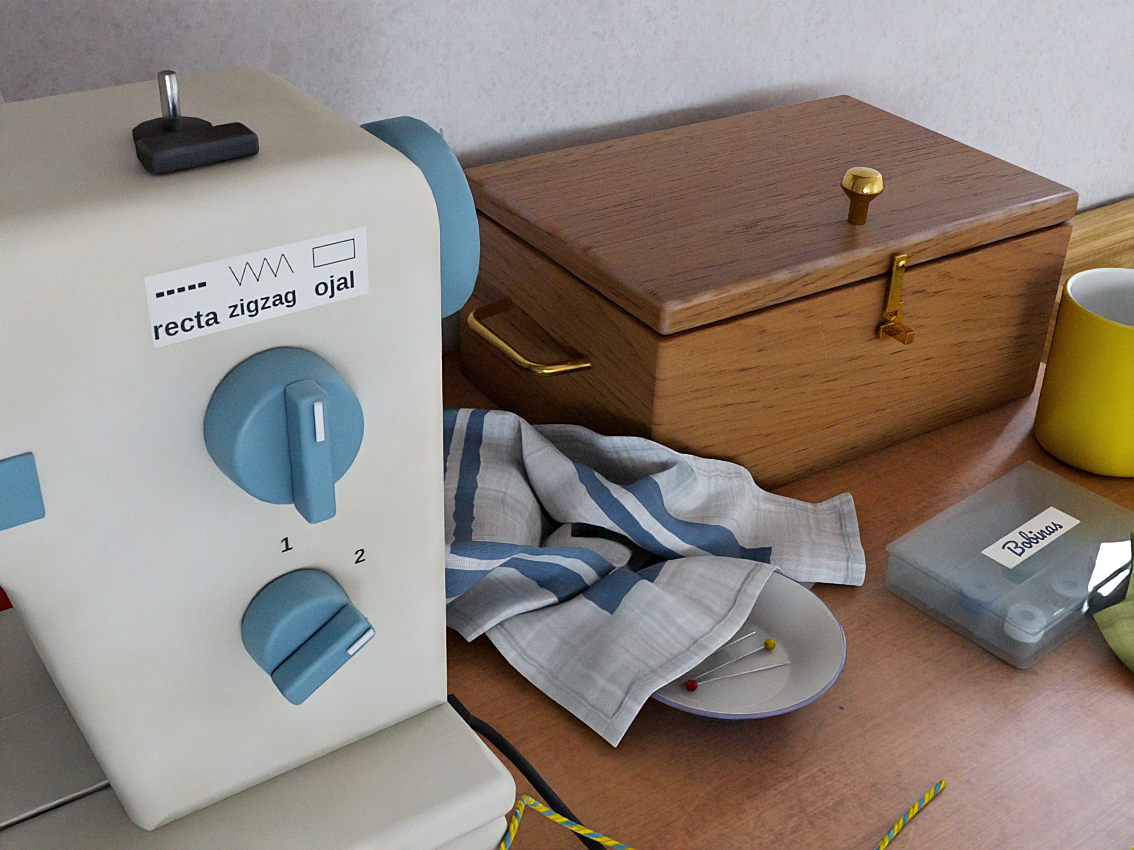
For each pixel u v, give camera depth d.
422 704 0.479
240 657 0.420
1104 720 0.614
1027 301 0.812
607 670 0.596
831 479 0.772
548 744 0.590
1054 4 1.087
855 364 0.749
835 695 0.622
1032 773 0.584
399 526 0.434
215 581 0.401
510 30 0.804
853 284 0.721
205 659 0.412
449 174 0.420
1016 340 0.824
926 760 0.589
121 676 0.397
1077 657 0.650
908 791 0.573
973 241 0.757
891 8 0.982
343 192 0.369
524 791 0.566
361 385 0.400
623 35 0.854
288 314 0.375
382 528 0.430
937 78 1.045
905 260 0.723
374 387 0.403
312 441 0.362
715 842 0.547
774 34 0.927
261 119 0.393
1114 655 0.652
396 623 0.452
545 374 0.712
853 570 0.684
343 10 0.738
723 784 0.573
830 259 0.701
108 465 0.363
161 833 0.436
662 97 0.895
